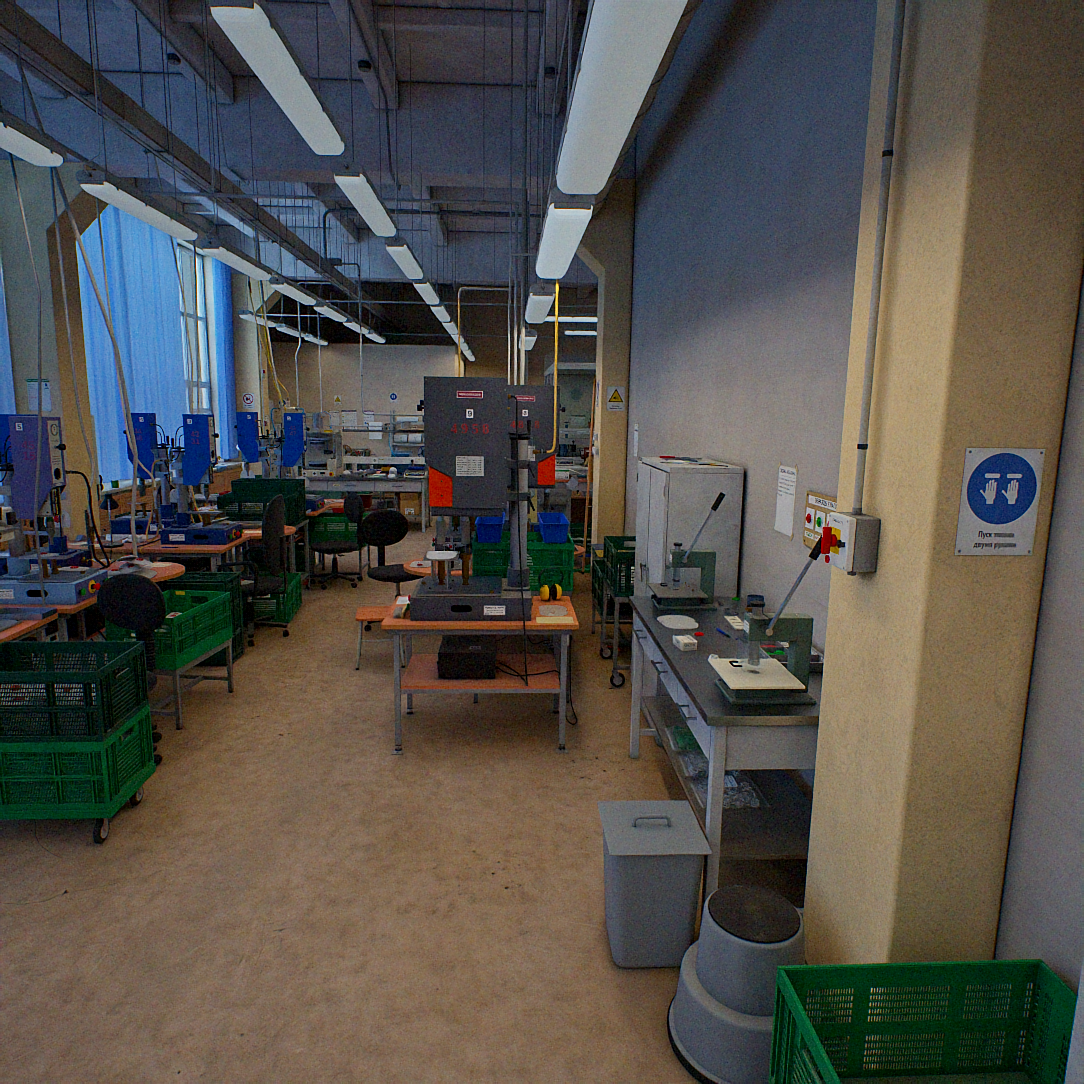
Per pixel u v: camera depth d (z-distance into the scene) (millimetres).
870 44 2571
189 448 5635
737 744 2391
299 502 7163
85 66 4431
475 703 4621
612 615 5496
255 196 5591
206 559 6452
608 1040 2167
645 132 6732
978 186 1569
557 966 2452
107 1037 2152
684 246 5233
